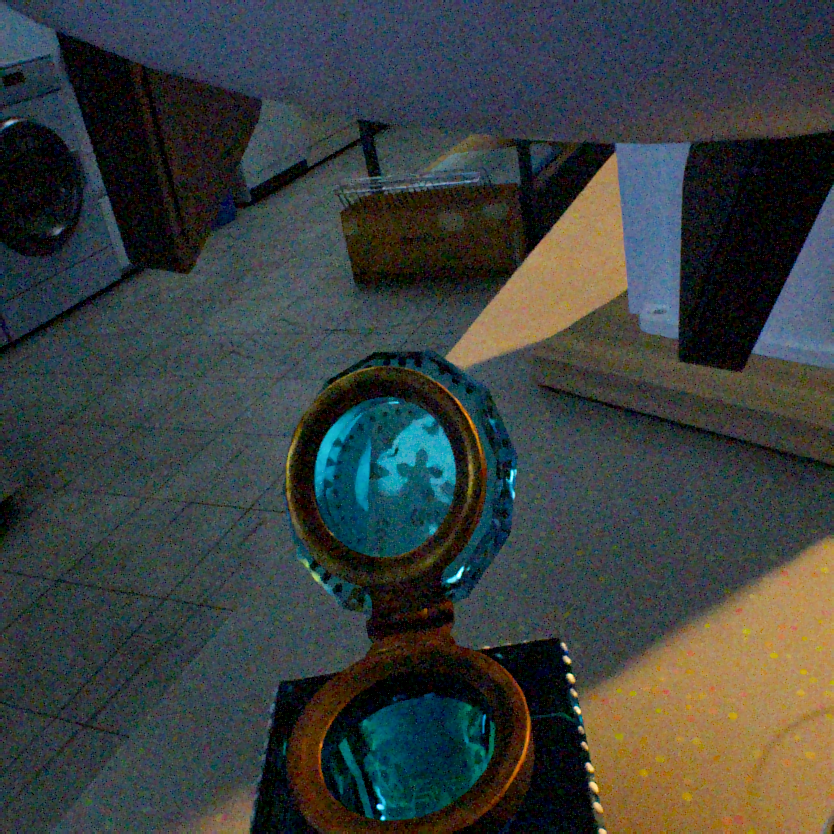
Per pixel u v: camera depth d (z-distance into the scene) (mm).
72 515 2329
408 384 173
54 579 2076
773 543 237
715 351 59
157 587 1964
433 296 3223
